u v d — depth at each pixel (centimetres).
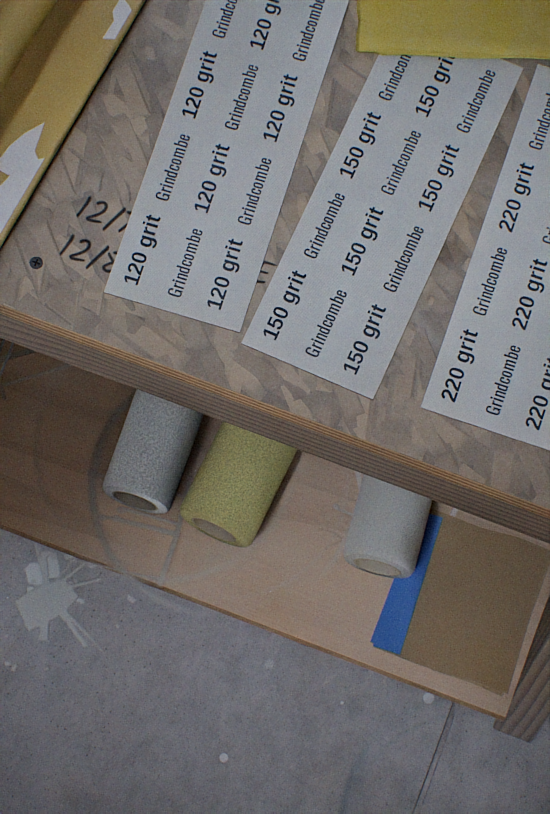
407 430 134.2
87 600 218.9
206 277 136.7
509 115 140.4
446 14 141.1
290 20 141.9
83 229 137.7
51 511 201.8
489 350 135.6
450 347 135.7
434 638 198.7
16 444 203.5
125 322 135.9
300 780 214.1
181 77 140.6
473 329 136.0
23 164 137.2
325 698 216.4
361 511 197.2
